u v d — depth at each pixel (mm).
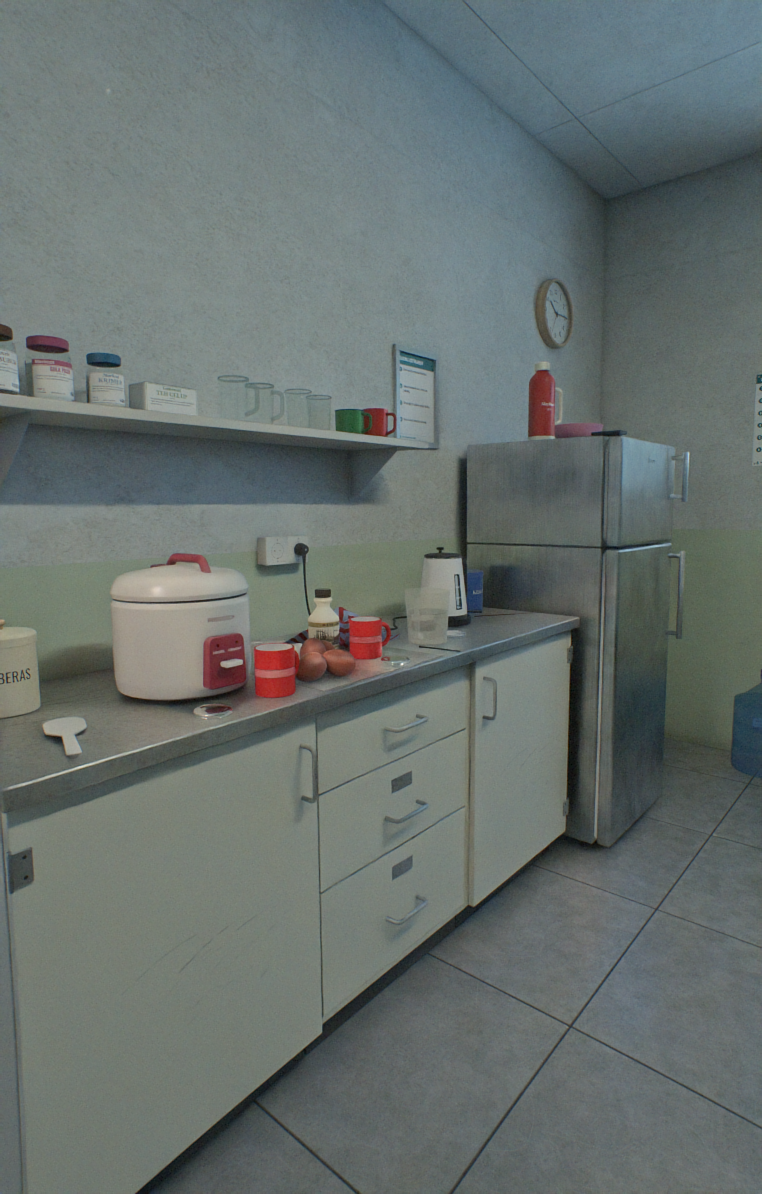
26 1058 969
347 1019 1607
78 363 1483
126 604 1266
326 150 2002
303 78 1918
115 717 1206
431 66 2352
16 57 1356
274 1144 1300
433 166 2395
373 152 2156
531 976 1755
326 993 1480
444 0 2136
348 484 2166
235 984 1257
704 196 3219
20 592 1420
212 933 1208
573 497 2305
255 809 1268
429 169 2379
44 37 1393
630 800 2461
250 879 1269
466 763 1865
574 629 2345
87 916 1025
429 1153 1279
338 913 1494
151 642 1252
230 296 1776
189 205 1666
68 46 1429
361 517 2223
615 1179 1232
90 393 1390
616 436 2195
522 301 2927
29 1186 988
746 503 3220
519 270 2892
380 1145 1295
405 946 1697
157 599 1243
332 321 2066
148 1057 1123
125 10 1518
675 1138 1309
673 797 2830
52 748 1050
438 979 1747
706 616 3381
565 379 3287
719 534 3308
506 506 2474
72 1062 1022
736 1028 1578
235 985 1257
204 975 1200
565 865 2302
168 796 1121
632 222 3440
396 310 2291
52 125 1413
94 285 1499
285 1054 1370
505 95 2619
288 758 1324
